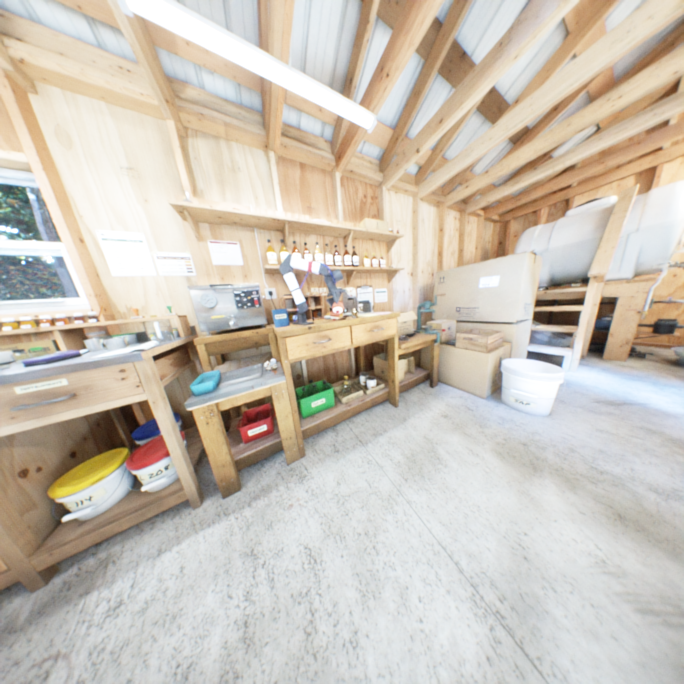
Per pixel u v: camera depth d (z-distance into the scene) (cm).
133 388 63.6
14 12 72.7
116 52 86.6
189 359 107.9
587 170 185.7
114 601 55.2
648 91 106.3
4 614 54.7
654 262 158.5
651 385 132.4
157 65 76.2
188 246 106.5
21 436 62.2
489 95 145.2
